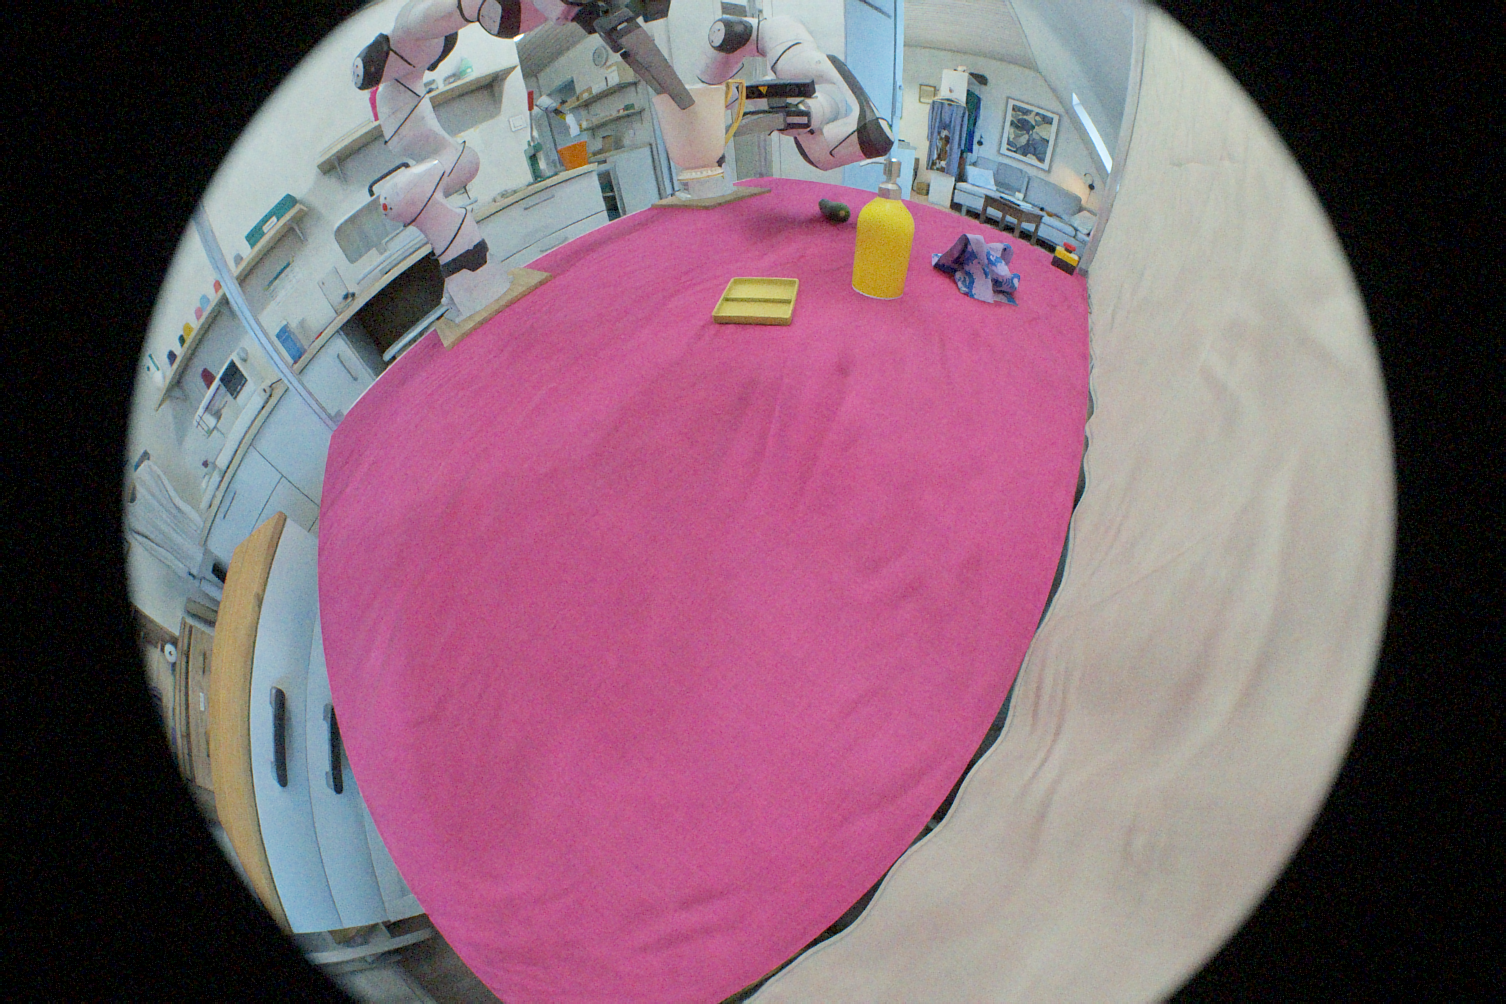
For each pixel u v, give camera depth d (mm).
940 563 248
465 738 187
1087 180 1982
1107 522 192
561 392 379
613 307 482
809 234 612
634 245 654
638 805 173
